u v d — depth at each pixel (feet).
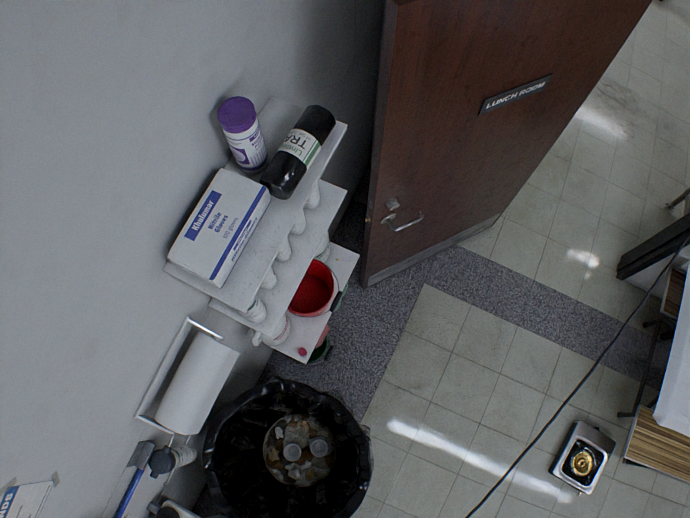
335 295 6.439
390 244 6.864
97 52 1.861
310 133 3.388
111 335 3.023
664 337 8.109
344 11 4.449
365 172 9.565
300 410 7.607
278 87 3.877
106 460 3.635
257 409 6.502
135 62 2.133
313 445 7.000
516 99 4.273
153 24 2.113
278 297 4.521
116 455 3.798
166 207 3.056
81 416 3.001
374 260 7.254
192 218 3.229
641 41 10.840
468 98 3.867
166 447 4.405
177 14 2.243
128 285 2.994
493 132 4.809
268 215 3.466
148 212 2.871
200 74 2.724
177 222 3.287
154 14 2.082
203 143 3.149
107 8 1.779
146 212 2.849
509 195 7.590
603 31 3.739
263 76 3.525
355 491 5.366
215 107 3.078
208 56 2.708
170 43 2.314
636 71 10.484
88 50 1.804
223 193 3.283
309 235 4.711
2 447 2.224
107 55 1.929
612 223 9.171
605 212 9.250
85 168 2.143
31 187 1.845
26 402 2.340
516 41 3.332
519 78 3.927
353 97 6.228
